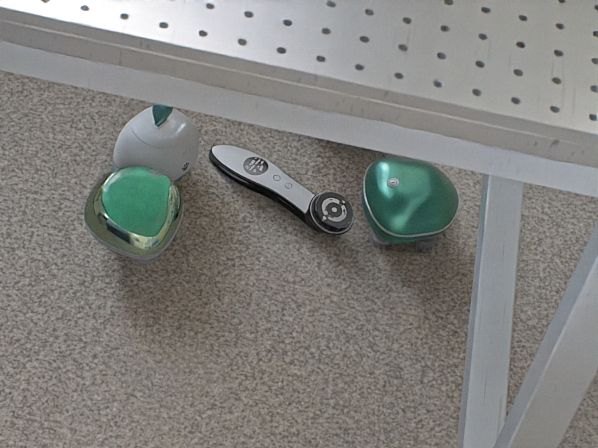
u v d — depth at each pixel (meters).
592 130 1.085
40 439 1.797
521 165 1.131
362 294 1.982
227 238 2.003
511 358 1.957
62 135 2.063
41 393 1.833
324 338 1.935
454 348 1.954
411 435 1.871
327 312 1.958
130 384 1.857
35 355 1.862
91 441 1.805
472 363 1.672
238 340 1.915
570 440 1.899
